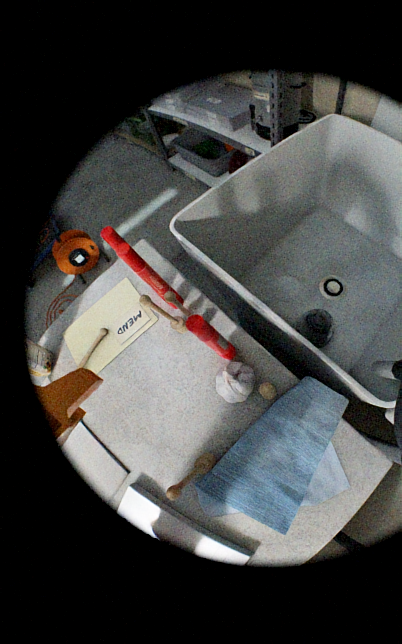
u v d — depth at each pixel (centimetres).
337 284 67.8
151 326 32.9
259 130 91.0
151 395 29.4
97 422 28.1
